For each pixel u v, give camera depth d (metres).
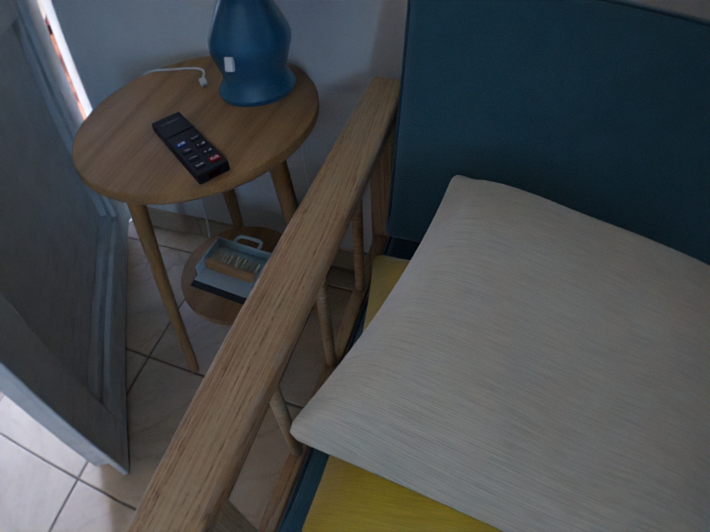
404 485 0.382
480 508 0.358
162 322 1.198
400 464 0.379
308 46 0.855
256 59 0.668
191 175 0.620
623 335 0.400
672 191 0.583
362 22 0.790
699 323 0.401
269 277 0.518
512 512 0.346
